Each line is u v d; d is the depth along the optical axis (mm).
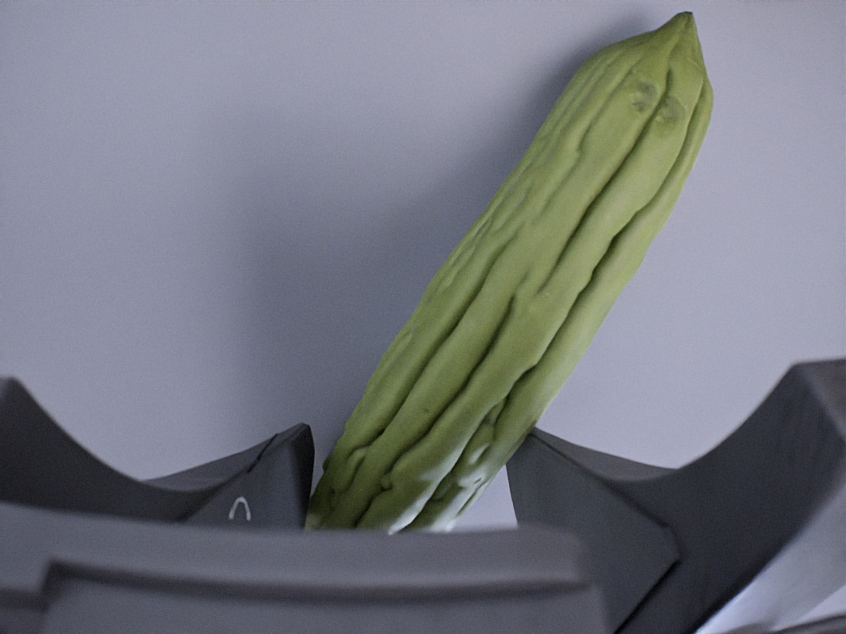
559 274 103
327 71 119
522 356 107
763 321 154
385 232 134
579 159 100
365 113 123
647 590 62
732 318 152
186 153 123
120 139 120
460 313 111
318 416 153
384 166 128
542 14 117
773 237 143
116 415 149
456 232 136
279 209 130
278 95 120
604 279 106
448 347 110
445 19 116
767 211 140
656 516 63
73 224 126
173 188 126
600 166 98
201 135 122
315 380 149
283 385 149
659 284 146
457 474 118
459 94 123
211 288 136
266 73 118
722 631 53
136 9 108
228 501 81
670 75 97
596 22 118
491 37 118
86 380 144
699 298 148
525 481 125
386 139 126
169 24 111
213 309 139
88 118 117
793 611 53
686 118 97
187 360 144
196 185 126
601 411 160
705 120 101
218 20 112
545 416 159
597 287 106
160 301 136
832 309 155
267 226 131
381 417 119
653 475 76
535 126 127
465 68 121
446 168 129
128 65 113
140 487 56
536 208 103
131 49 112
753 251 144
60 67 111
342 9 113
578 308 107
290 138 124
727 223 140
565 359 111
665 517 60
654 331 151
